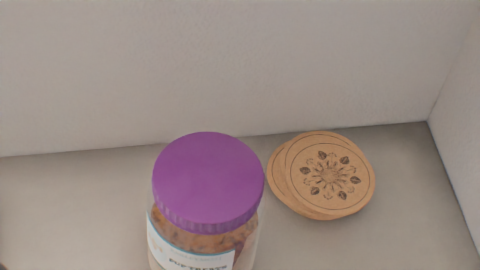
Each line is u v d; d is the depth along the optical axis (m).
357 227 0.834
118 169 0.850
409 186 0.873
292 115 0.880
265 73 0.810
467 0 0.772
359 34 0.786
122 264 0.781
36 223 0.800
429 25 0.793
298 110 0.874
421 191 0.871
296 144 0.869
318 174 0.841
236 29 0.748
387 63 0.833
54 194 0.823
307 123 0.898
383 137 0.913
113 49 0.741
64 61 0.742
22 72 0.744
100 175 0.843
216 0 0.712
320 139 0.877
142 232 0.805
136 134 0.858
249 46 0.772
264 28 0.754
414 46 0.817
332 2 0.741
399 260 0.814
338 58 0.811
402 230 0.837
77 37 0.719
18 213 0.805
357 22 0.770
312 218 0.834
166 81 0.793
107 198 0.826
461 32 0.812
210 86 0.812
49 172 0.839
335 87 0.851
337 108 0.884
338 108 0.885
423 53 0.829
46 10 0.685
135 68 0.768
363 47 0.804
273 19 0.746
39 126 0.816
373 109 0.899
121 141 0.864
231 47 0.768
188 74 0.790
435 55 0.836
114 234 0.801
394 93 0.880
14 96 0.771
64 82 0.767
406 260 0.815
